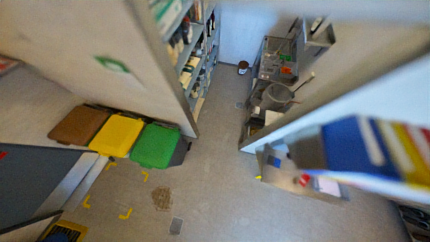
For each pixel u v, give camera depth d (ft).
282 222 5.584
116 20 1.362
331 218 5.705
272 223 5.559
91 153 6.263
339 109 1.704
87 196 5.961
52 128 4.580
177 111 3.584
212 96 8.754
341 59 3.542
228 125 7.714
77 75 3.110
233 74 9.783
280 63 5.699
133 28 1.388
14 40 2.406
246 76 9.695
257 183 6.250
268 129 3.365
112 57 2.000
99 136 4.254
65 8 1.429
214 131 7.515
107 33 1.568
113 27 1.458
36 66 3.307
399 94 1.307
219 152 6.931
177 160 5.255
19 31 2.097
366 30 3.124
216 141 7.224
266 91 5.220
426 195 1.424
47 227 5.331
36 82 3.998
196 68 5.461
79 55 2.230
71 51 2.186
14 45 2.585
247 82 9.405
